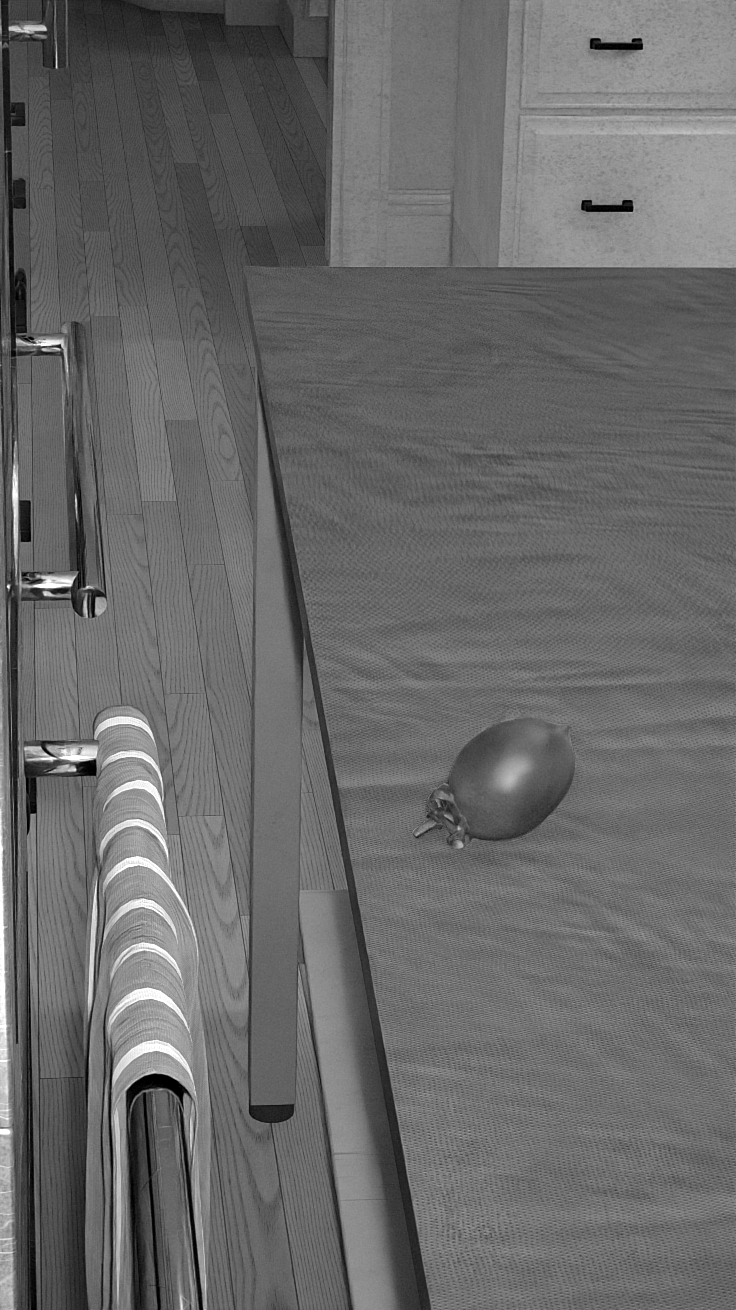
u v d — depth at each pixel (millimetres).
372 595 1845
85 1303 2586
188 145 7070
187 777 3636
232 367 5317
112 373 5263
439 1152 1231
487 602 1838
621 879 1477
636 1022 1340
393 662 1741
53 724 3780
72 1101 2906
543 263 5376
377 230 5948
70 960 3181
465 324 2445
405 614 1815
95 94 7621
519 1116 1260
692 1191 1208
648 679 1726
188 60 8096
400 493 2032
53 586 1792
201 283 5865
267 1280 2626
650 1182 1213
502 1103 1270
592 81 5259
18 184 3162
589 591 1861
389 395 2249
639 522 1987
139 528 4492
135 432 4942
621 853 1505
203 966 3176
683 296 2546
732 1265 1158
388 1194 2334
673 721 1668
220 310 5678
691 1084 1289
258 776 2734
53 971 3157
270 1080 2858
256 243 6182
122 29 8521
